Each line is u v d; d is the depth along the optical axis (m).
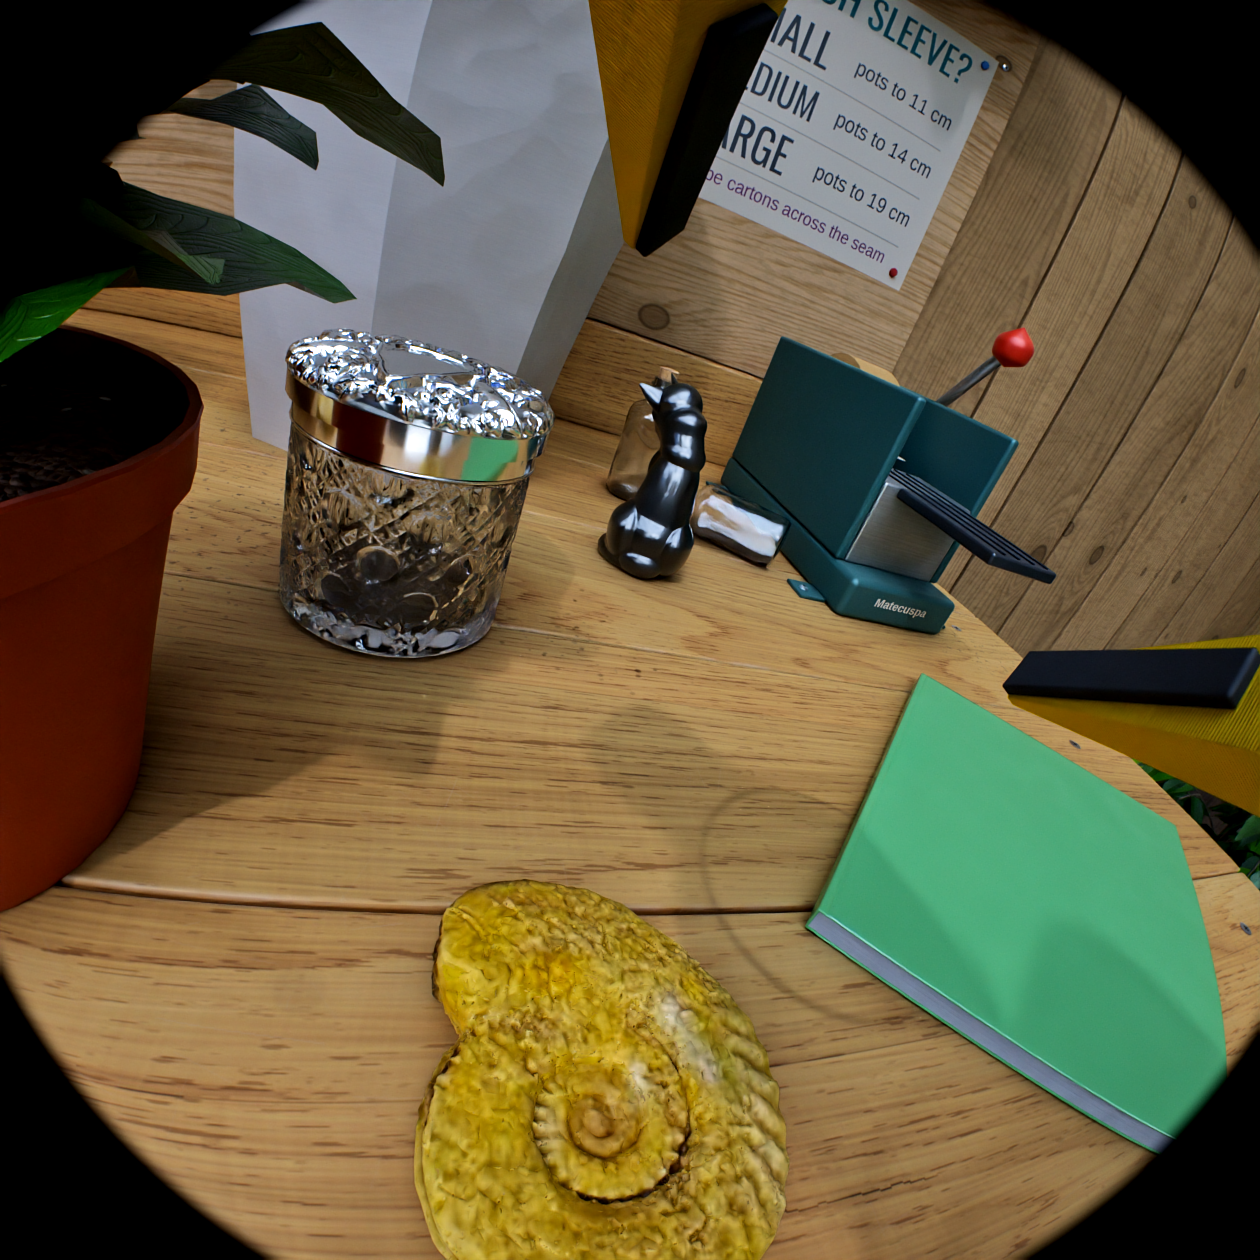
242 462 0.332
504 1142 0.109
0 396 0.112
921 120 0.561
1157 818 0.325
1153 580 1.067
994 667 0.464
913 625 0.460
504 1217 0.098
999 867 0.240
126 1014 0.113
